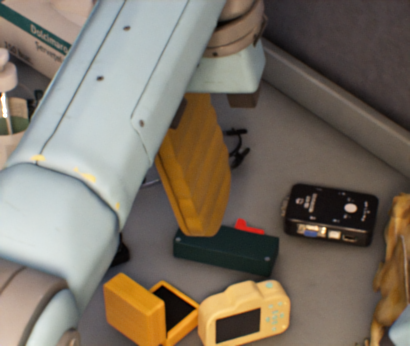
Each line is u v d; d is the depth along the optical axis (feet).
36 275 1.868
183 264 4.100
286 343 3.824
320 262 4.111
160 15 2.399
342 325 3.884
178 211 3.232
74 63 2.320
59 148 2.157
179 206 3.226
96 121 2.210
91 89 2.253
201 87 2.977
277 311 3.774
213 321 3.694
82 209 2.077
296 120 4.726
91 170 2.151
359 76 4.544
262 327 3.800
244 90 2.947
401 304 3.541
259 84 3.040
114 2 2.421
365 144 4.566
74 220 2.050
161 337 3.722
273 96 4.848
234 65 2.890
